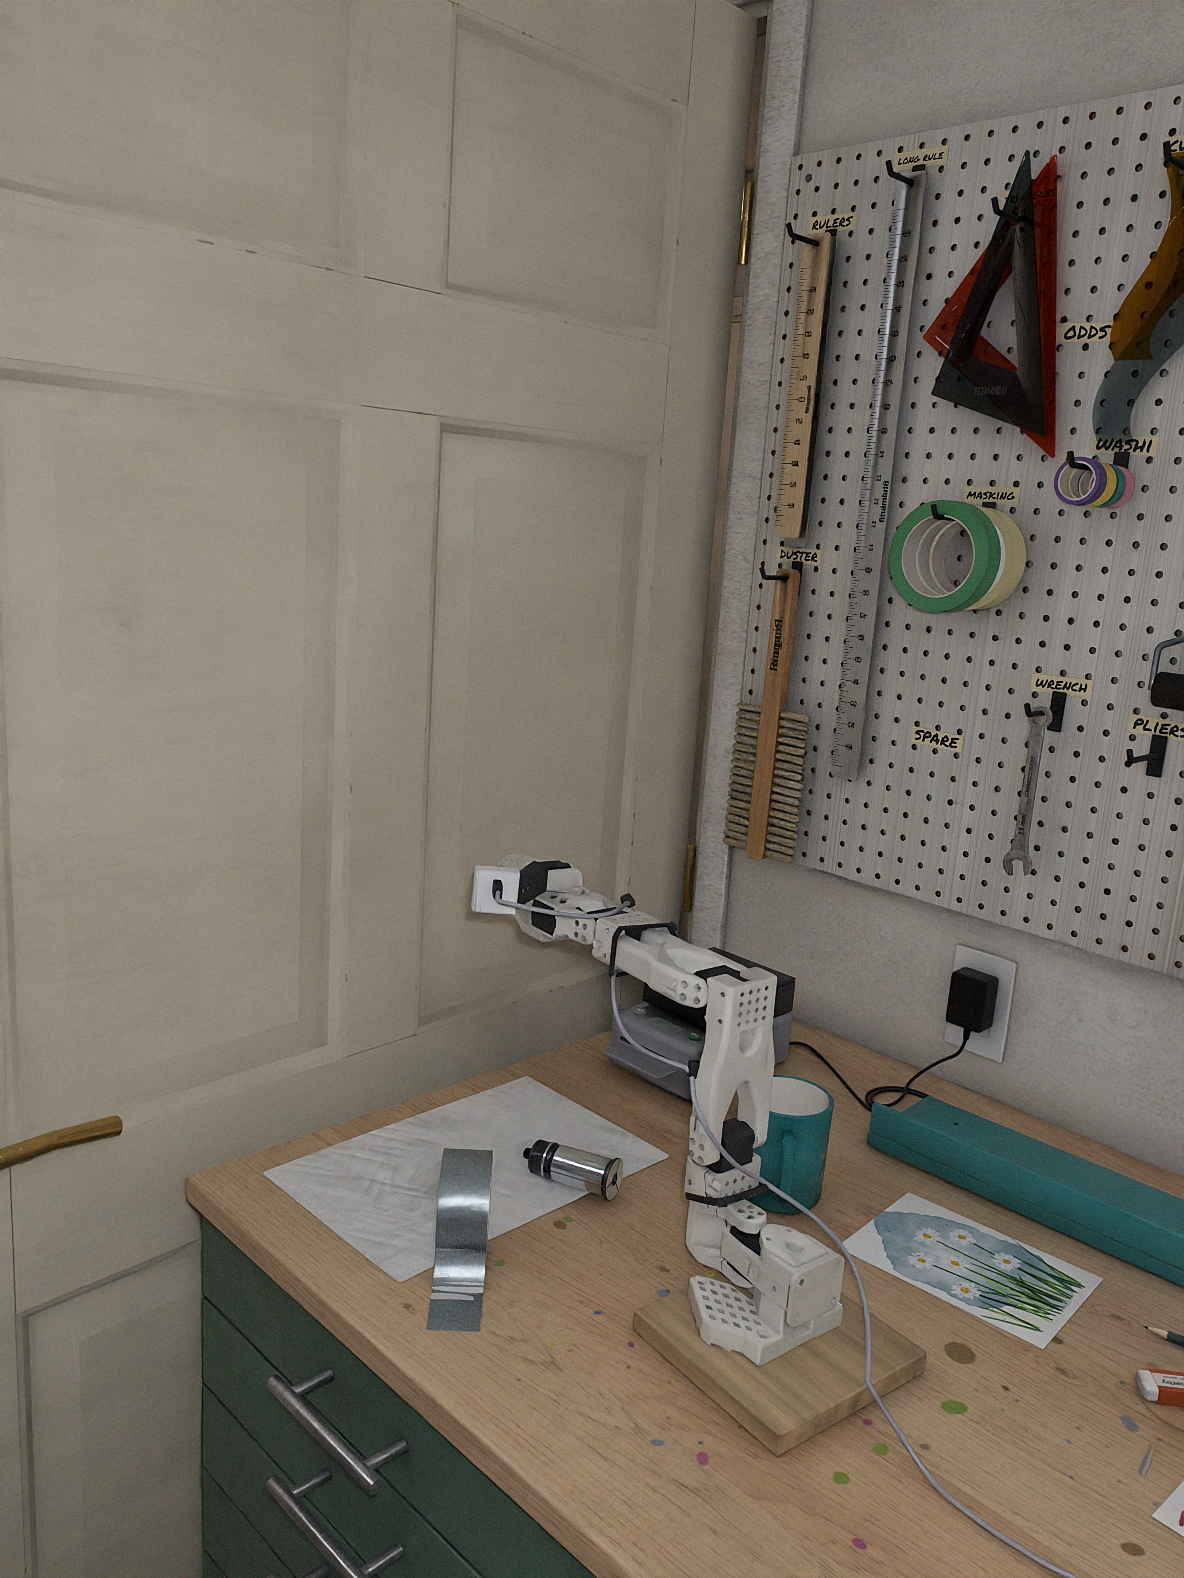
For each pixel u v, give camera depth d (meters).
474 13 1.127
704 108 1.365
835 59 1.342
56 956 1.020
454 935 1.342
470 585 1.261
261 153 1.009
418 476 1.183
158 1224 1.137
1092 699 1.190
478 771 1.319
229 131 0.986
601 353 1.325
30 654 0.959
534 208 1.224
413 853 1.273
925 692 1.318
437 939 1.331
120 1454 1.160
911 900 1.385
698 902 1.599
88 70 0.901
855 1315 0.922
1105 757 1.187
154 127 0.943
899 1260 1.026
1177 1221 1.086
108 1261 1.107
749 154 3.313
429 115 1.114
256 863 1.140
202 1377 1.212
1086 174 1.165
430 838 1.299
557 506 1.326
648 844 1.550
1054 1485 0.794
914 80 1.279
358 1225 1.022
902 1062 1.411
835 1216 1.086
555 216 1.246
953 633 1.287
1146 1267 1.032
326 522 1.129
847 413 1.350
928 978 1.380
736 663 1.512
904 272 1.269
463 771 1.304
